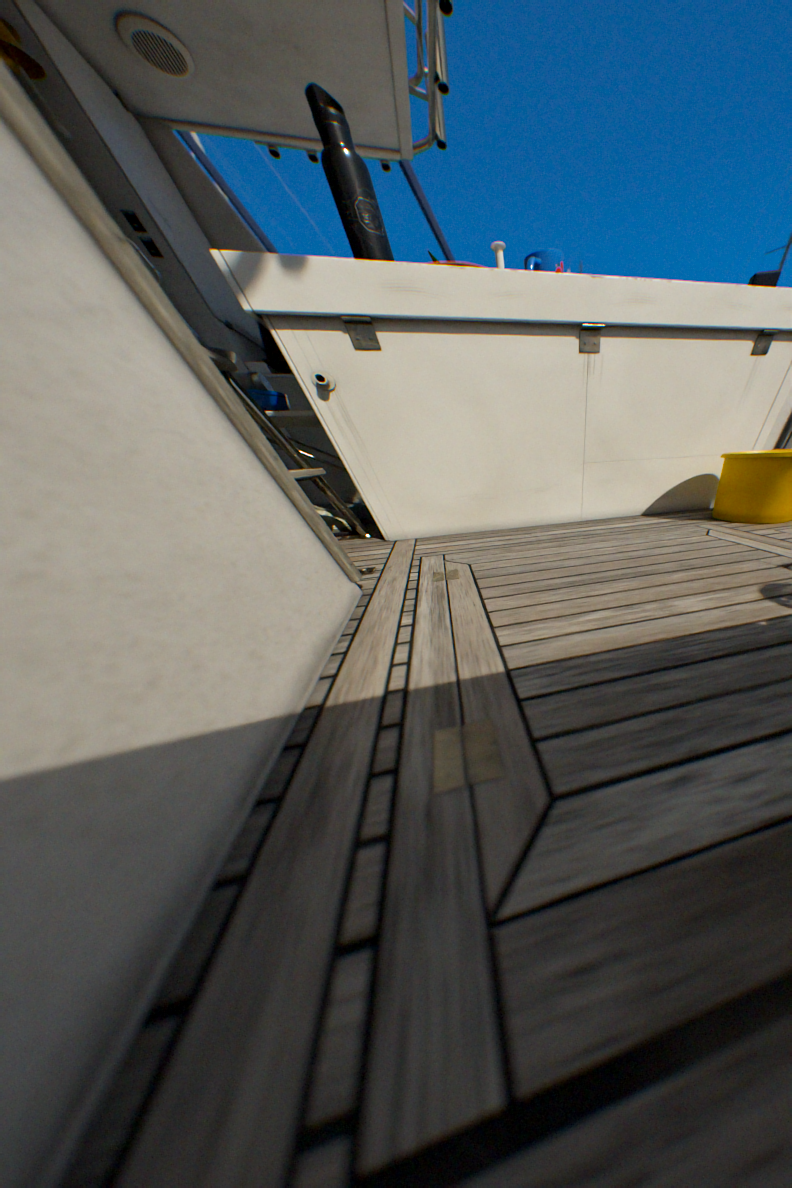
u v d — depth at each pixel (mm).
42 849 117
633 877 168
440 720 267
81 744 136
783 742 231
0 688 119
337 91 1086
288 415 720
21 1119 96
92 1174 100
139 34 909
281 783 221
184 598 206
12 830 111
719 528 825
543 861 171
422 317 561
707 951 138
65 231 207
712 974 132
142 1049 122
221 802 186
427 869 170
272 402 730
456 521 891
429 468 767
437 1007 127
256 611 268
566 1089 110
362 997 131
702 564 584
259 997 132
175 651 189
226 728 205
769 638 354
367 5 886
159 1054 120
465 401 683
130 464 199
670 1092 108
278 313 517
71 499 162
